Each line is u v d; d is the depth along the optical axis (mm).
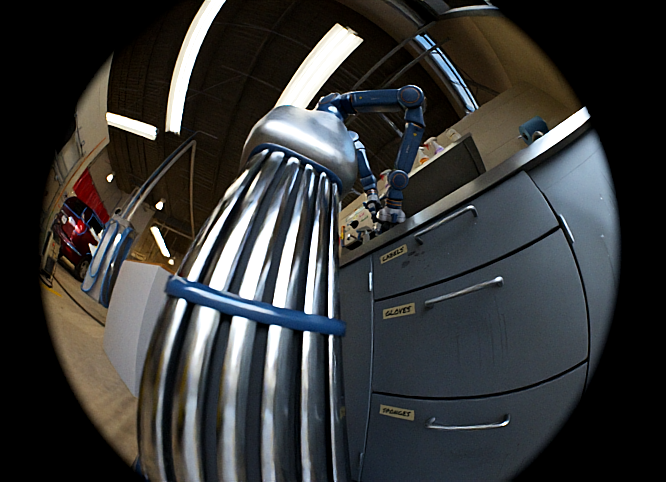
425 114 3570
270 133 348
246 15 1225
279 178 356
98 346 334
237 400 134
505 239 238
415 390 278
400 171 523
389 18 706
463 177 793
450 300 308
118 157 3823
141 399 76
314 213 342
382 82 3010
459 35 514
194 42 617
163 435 58
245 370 158
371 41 2158
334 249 334
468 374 209
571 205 95
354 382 417
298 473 107
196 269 186
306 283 265
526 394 90
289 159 391
